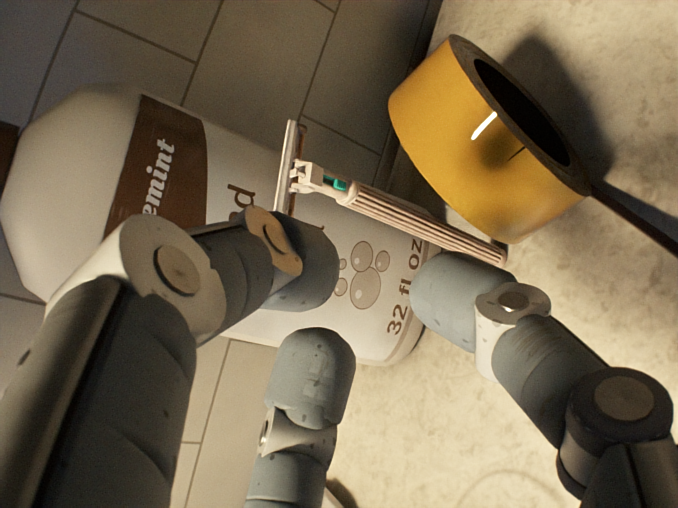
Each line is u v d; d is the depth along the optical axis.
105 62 0.239
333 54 0.328
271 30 0.296
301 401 0.113
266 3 0.289
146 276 0.053
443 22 0.333
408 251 0.263
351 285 0.239
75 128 0.156
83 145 0.157
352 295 0.241
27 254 0.154
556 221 0.239
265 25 0.293
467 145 0.177
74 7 0.221
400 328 0.267
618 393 0.070
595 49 0.239
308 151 0.331
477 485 0.234
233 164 0.195
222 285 0.066
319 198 0.224
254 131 0.303
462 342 0.107
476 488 0.234
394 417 0.286
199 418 0.316
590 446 0.067
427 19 0.376
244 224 0.085
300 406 0.113
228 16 0.276
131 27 0.243
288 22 0.302
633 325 0.198
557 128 0.237
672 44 0.205
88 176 0.159
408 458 0.271
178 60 0.264
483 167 0.178
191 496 0.321
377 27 0.347
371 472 0.287
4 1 0.197
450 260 0.114
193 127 0.186
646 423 0.064
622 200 0.214
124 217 0.168
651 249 0.199
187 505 0.320
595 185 0.226
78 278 0.055
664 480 0.054
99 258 0.054
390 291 0.257
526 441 0.222
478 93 0.169
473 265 0.110
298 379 0.115
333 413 0.116
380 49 0.352
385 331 0.261
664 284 0.191
